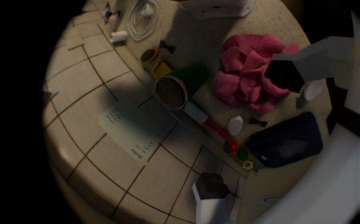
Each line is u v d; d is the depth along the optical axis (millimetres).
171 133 432
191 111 439
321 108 318
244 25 255
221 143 573
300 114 348
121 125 295
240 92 366
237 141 533
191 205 339
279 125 387
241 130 486
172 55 366
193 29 295
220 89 337
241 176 629
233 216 435
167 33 318
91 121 219
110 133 257
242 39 268
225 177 534
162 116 433
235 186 553
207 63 356
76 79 193
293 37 231
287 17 202
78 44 185
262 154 479
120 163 247
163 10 264
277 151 443
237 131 458
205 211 53
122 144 275
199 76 303
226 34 285
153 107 417
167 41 337
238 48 271
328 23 530
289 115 379
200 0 173
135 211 202
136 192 239
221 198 65
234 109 434
